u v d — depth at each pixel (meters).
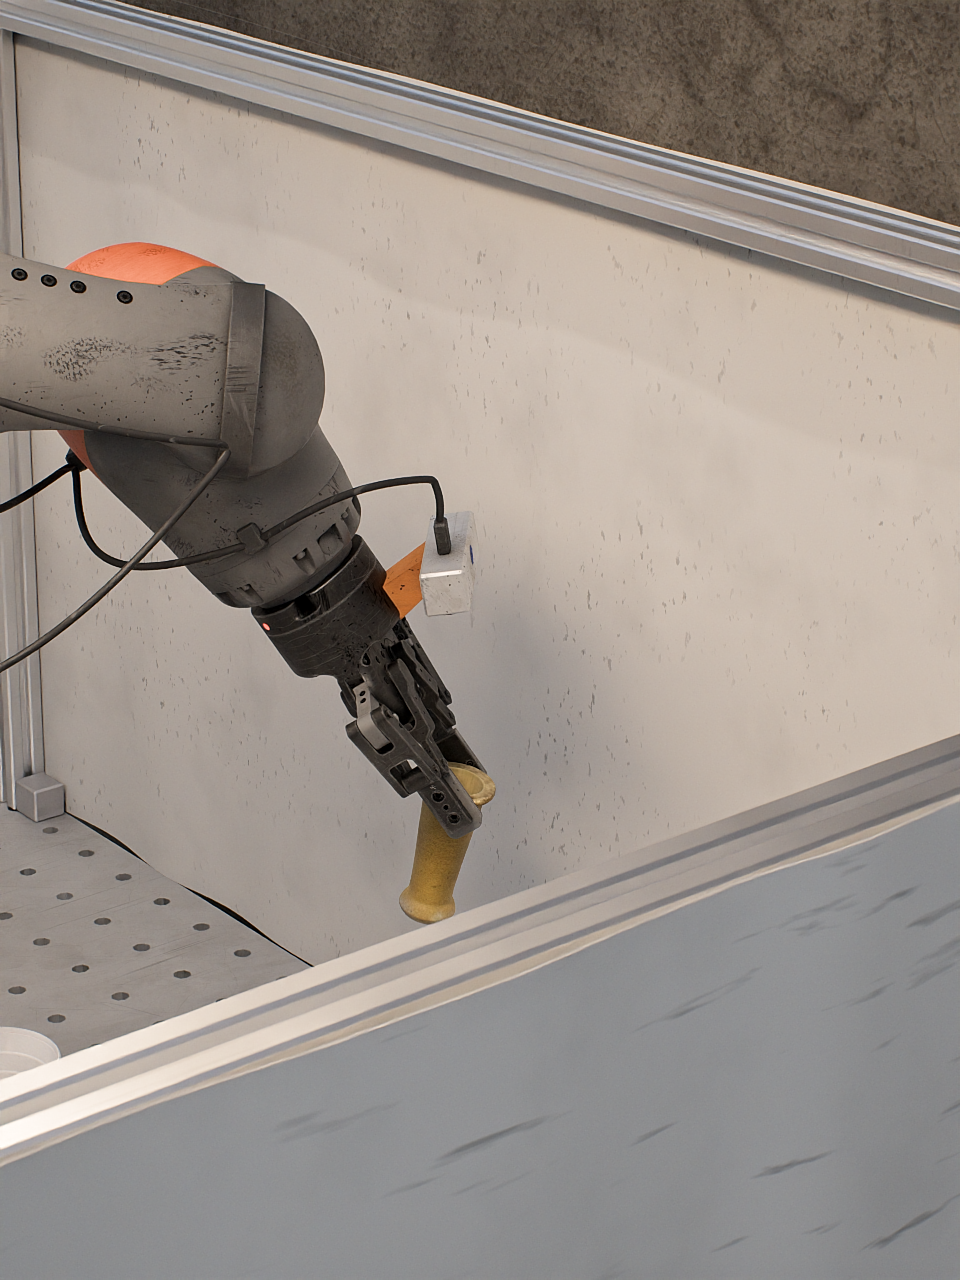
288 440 1.593
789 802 0.897
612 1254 0.859
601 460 1.795
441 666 1.978
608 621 1.824
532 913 0.832
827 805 0.899
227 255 2.058
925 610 1.618
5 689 2.371
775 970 0.869
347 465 2.002
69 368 1.530
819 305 1.631
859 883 0.878
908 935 0.902
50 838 2.361
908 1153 0.937
